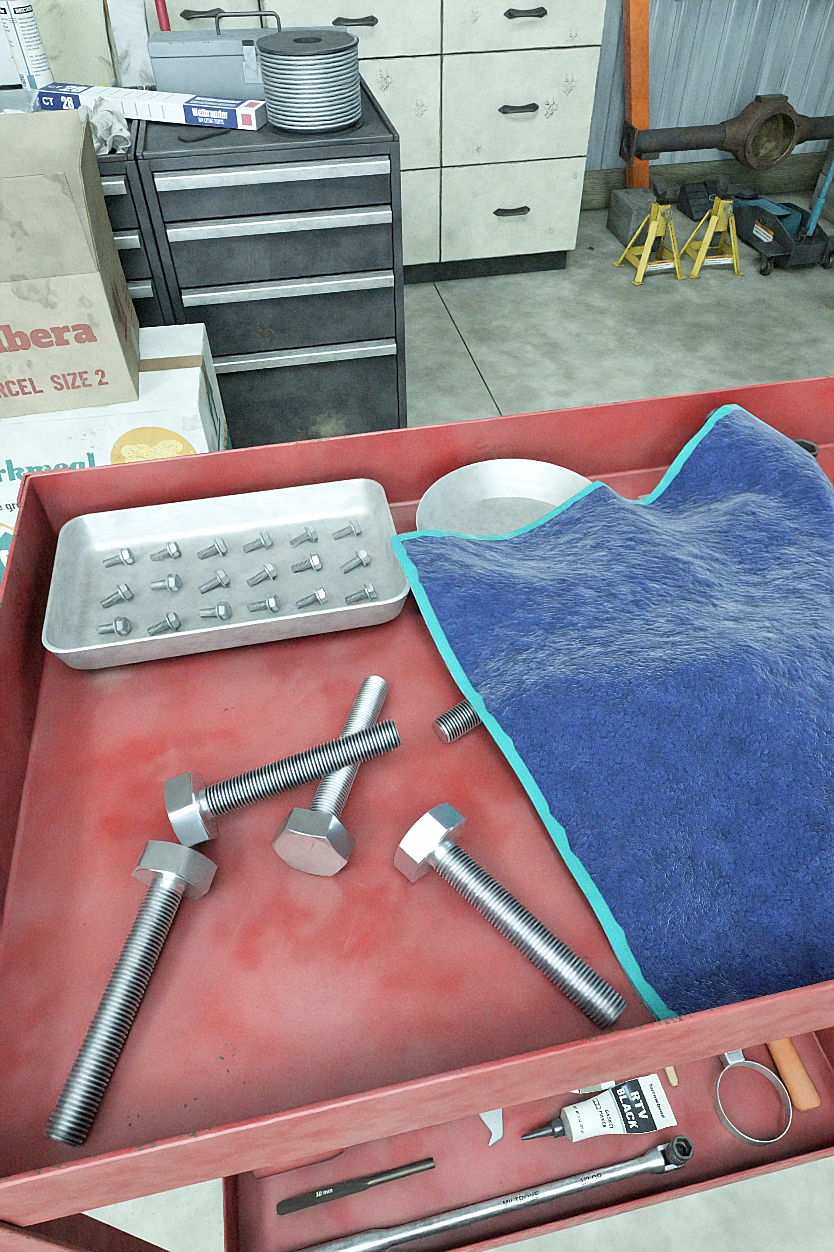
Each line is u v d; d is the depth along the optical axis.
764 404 0.662
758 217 2.912
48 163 1.349
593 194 3.253
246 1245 0.856
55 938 0.408
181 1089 0.360
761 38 3.004
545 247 2.743
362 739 0.439
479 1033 0.375
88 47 1.899
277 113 1.519
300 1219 0.871
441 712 0.507
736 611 0.497
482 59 2.304
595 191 3.246
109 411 1.356
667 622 0.489
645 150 2.852
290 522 0.615
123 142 1.465
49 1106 0.356
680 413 0.650
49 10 1.834
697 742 0.435
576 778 0.439
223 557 0.590
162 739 0.494
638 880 0.404
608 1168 0.887
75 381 1.325
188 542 0.602
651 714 0.440
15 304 1.218
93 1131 0.349
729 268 2.886
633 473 0.683
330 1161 0.908
